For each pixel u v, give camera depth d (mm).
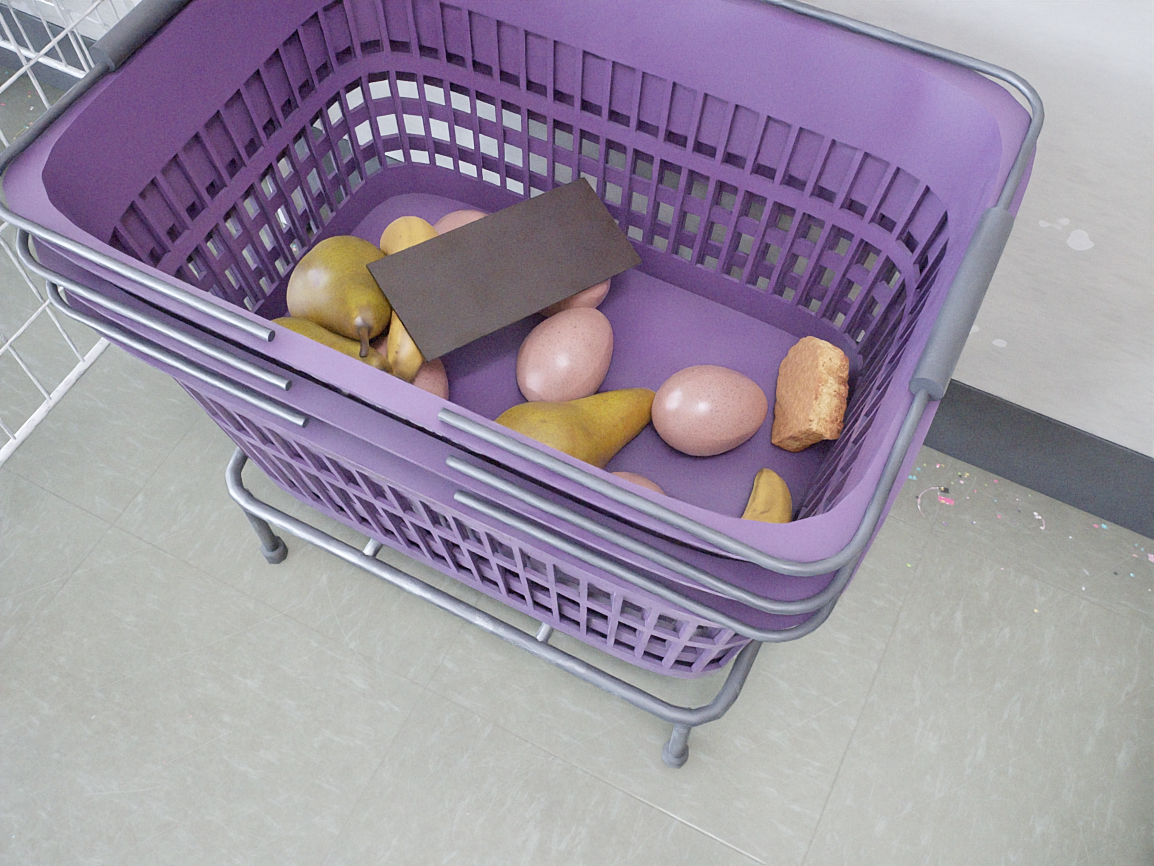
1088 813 806
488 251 711
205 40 645
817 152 677
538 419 667
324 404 537
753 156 697
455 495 545
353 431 529
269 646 870
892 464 468
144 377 1000
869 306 740
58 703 847
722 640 612
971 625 880
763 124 677
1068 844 795
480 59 748
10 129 1159
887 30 608
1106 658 867
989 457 934
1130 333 759
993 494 941
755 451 739
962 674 860
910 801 811
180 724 838
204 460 956
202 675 858
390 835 798
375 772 820
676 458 736
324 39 738
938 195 637
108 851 792
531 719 841
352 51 763
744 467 733
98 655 866
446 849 793
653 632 636
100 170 606
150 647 870
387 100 798
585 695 851
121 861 788
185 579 899
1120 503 901
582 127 745
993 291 788
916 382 485
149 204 654
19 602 889
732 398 695
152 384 996
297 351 506
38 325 1029
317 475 693
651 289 809
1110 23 596
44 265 580
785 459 736
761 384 767
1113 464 868
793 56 635
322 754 827
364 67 769
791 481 728
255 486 943
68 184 584
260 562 907
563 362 712
